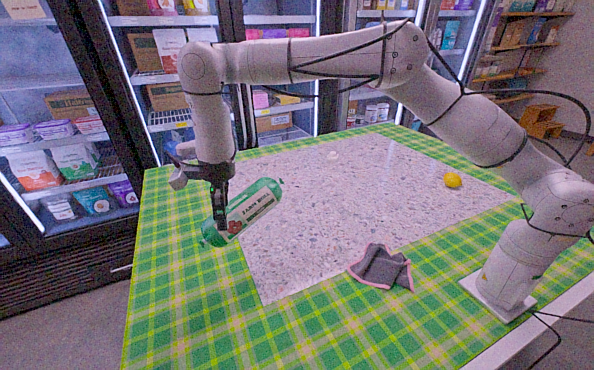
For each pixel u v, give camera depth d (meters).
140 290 0.656
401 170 1.170
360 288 0.645
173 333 0.559
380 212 0.907
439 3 1.608
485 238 0.785
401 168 1.187
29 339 1.370
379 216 0.888
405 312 0.588
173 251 0.771
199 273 0.698
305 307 0.604
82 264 1.512
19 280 1.389
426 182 1.074
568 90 3.455
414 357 0.507
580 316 1.403
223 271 0.701
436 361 0.500
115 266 1.597
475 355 0.507
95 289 1.630
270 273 0.691
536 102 3.793
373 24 1.658
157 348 0.534
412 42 0.352
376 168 1.193
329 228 0.841
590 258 0.708
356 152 1.353
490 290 0.582
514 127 0.403
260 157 1.329
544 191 0.447
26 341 1.361
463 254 0.732
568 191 0.417
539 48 3.611
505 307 0.574
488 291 0.587
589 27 3.147
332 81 1.690
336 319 0.577
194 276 0.689
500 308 0.577
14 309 1.452
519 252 0.506
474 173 1.131
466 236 0.794
